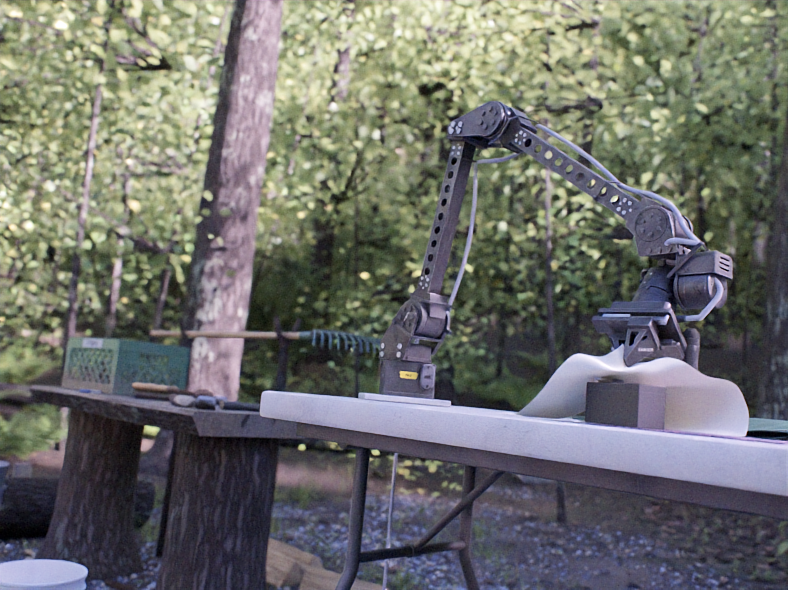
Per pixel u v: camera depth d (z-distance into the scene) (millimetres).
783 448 693
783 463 688
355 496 1277
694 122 10384
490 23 8548
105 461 2699
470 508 1489
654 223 1032
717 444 733
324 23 12578
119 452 2734
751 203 10152
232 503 2090
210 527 2064
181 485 2104
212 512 2071
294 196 12639
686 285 985
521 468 963
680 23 11953
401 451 1118
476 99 9589
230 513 2084
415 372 1370
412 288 6950
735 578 3683
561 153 1195
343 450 8207
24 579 1775
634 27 15635
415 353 1384
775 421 1207
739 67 10209
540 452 874
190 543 2061
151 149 14827
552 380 950
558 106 4851
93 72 6004
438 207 1393
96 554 2641
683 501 810
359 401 1118
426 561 3391
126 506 2762
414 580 2937
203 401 2071
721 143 10223
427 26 8739
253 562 2109
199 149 10359
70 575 1790
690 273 984
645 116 11146
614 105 4567
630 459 794
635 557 3924
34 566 1790
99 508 2676
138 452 2832
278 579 2753
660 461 770
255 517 2125
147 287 16542
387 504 5013
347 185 10202
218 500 2079
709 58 15011
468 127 1333
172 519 2110
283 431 2166
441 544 1428
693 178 11551
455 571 3267
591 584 3192
